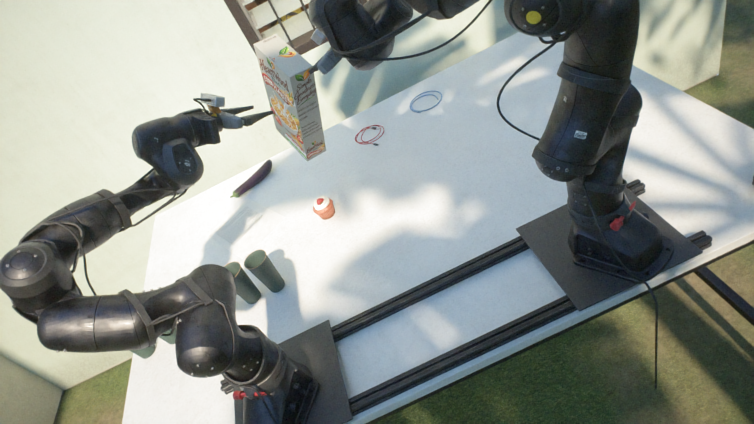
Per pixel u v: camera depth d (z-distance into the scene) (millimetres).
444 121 1811
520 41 2005
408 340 1212
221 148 2244
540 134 1560
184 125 1176
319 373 1199
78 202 1034
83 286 2514
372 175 1746
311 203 1767
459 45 2230
